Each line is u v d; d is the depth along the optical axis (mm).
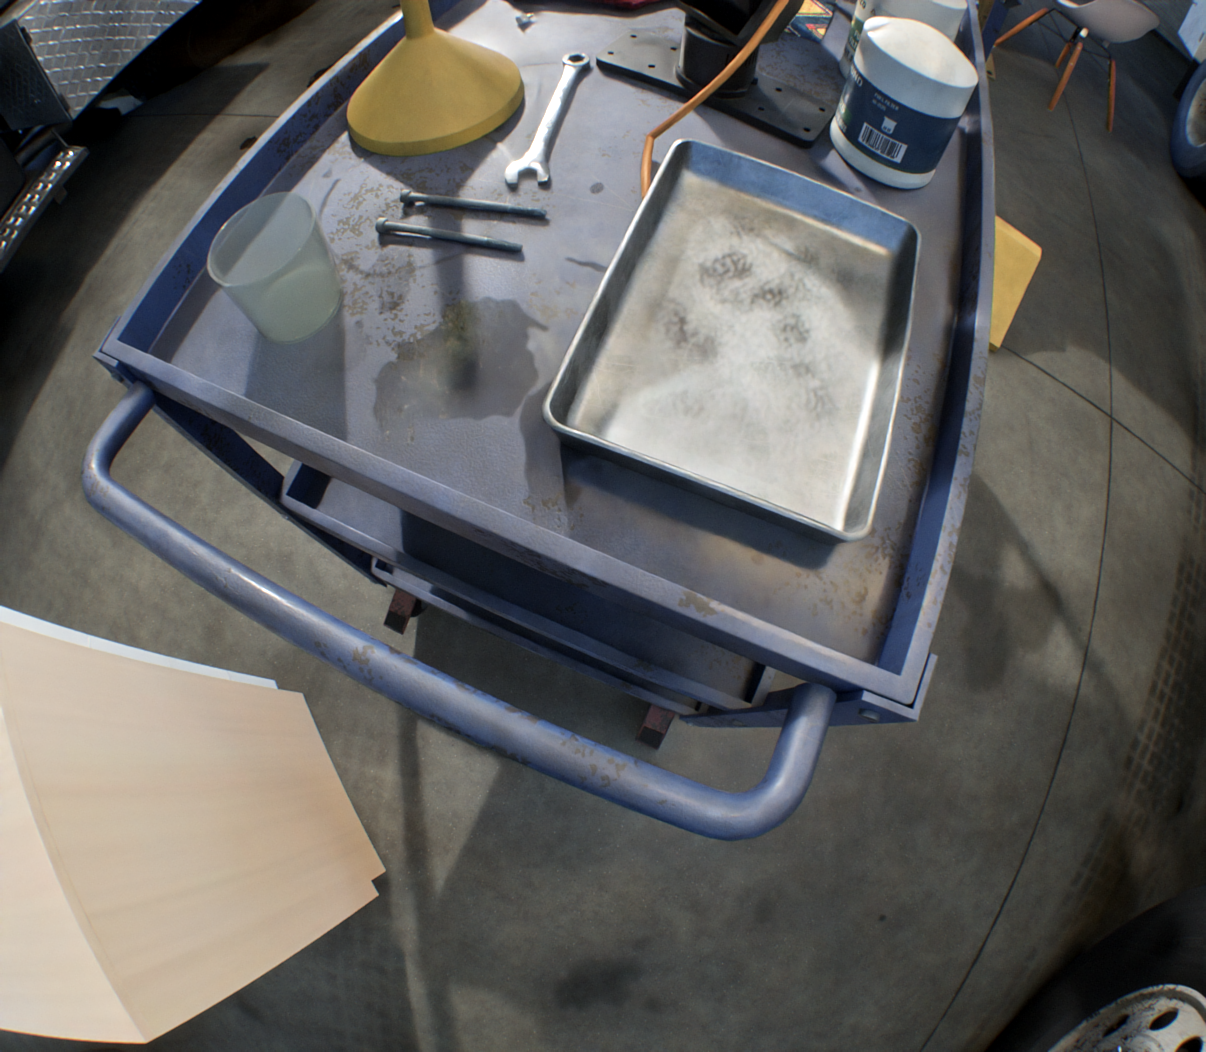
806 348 396
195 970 417
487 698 310
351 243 428
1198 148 1436
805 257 416
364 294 415
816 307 405
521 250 420
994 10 829
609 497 374
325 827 926
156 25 1038
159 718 630
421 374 396
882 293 410
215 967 450
